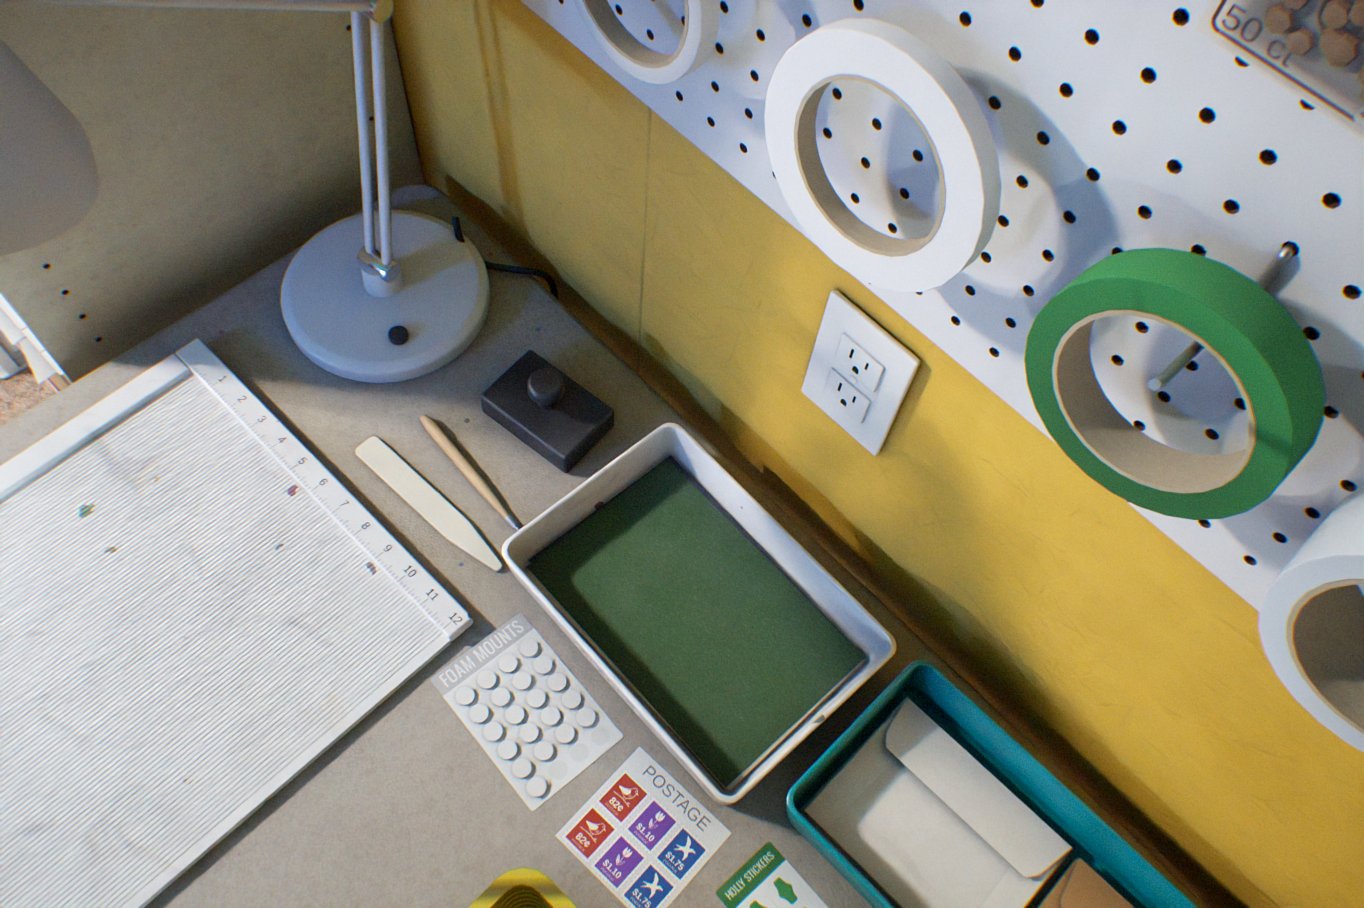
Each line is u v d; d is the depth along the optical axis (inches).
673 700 30.75
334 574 31.88
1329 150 14.33
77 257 33.03
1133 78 15.80
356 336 35.10
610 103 28.75
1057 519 25.38
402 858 28.67
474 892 28.41
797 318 28.39
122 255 34.17
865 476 30.79
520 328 36.60
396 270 35.09
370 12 27.65
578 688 31.07
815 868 29.28
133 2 22.24
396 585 31.84
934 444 27.25
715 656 31.42
